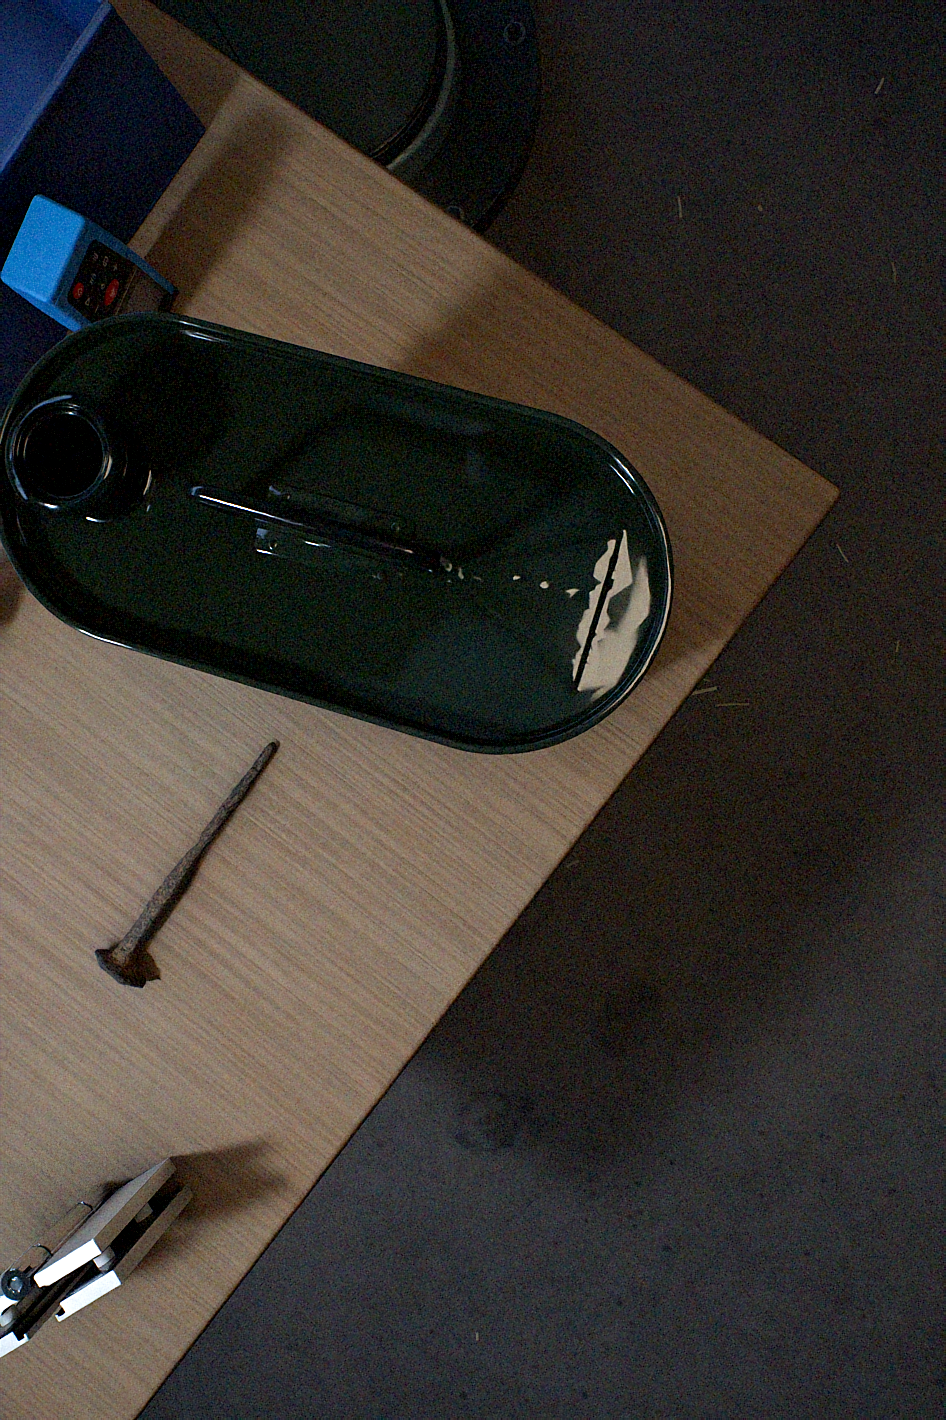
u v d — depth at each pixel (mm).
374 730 651
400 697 393
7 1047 695
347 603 394
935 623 1411
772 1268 1486
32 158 547
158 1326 691
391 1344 1566
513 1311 1538
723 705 1450
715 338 1428
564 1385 1534
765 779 1451
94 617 407
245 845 666
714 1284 1498
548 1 1433
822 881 1448
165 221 651
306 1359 1584
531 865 643
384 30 1163
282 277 643
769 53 1399
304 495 393
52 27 649
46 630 675
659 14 1415
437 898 651
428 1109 1539
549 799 639
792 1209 1478
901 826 1431
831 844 1444
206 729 665
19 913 688
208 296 650
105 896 680
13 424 377
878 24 1380
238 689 661
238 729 662
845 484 1416
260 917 667
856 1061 1455
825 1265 1476
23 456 378
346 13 1093
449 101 1374
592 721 375
